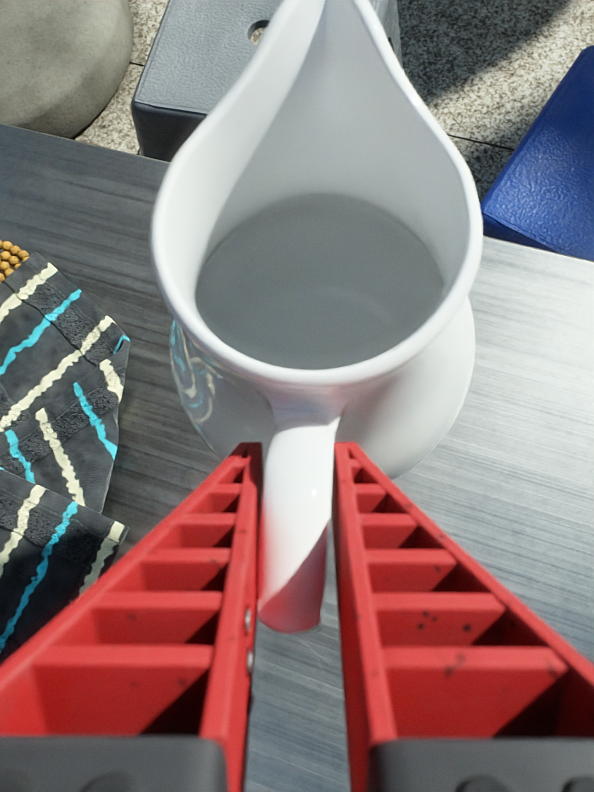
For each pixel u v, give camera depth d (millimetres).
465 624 75
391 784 54
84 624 74
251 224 165
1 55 971
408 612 74
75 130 1033
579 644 301
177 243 112
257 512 102
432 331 98
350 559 83
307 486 97
